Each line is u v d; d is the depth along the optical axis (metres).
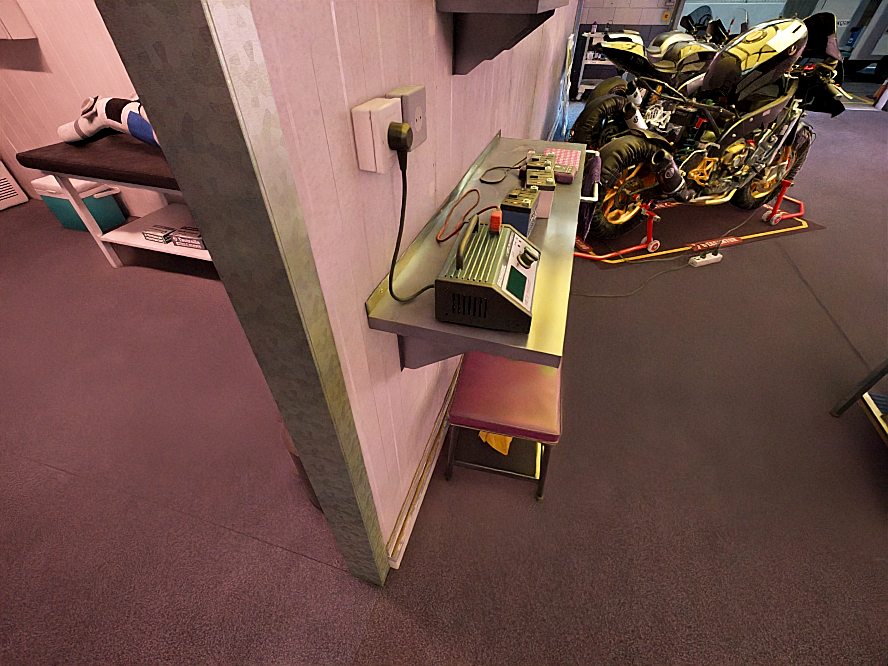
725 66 2.333
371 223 0.649
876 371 1.505
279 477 1.439
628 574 1.206
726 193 2.904
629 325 2.119
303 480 1.237
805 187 3.661
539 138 3.421
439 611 1.130
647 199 2.562
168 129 0.381
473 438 1.465
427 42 0.730
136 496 1.385
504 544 1.268
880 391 1.777
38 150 2.115
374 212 0.652
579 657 1.056
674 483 1.432
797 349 1.983
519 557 1.239
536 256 0.709
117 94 2.464
